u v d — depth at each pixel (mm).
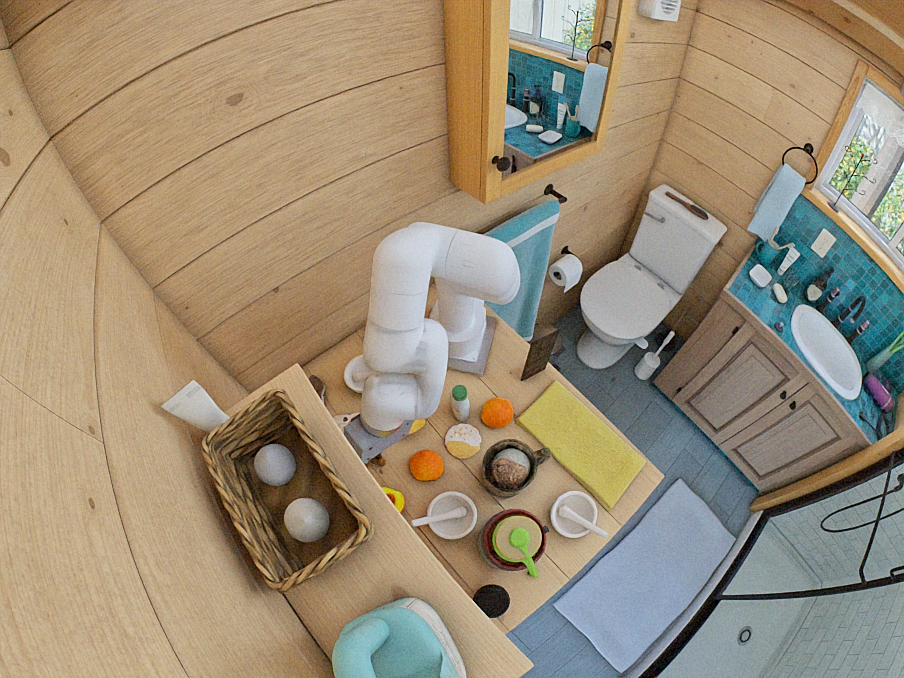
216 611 205
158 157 401
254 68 410
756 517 1321
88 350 245
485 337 969
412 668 204
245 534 295
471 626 314
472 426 850
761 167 1094
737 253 1421
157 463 275
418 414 585
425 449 822
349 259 820
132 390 301
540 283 1310
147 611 138
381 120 623
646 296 1606
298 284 767
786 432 1146
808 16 520
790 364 1027
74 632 74
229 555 292
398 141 682
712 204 1405
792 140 904
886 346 849
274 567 292
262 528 332
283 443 426
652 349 1977
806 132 831
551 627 1239
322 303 854
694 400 1591
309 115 528
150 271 505
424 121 684
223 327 697
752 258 1254
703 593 1191
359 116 589
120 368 296
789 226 1108
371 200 746
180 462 323
